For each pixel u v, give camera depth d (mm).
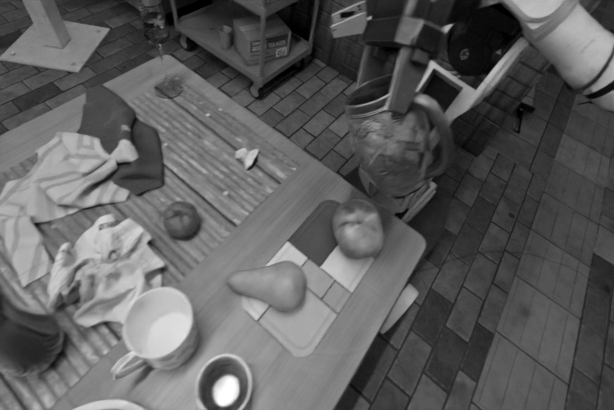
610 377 1286
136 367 414
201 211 588
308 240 584
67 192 545
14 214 532
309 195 640
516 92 1559
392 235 615
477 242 1554
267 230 586
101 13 2163
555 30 459
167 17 2241
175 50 2053
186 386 440
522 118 2123
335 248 582
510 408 1175
